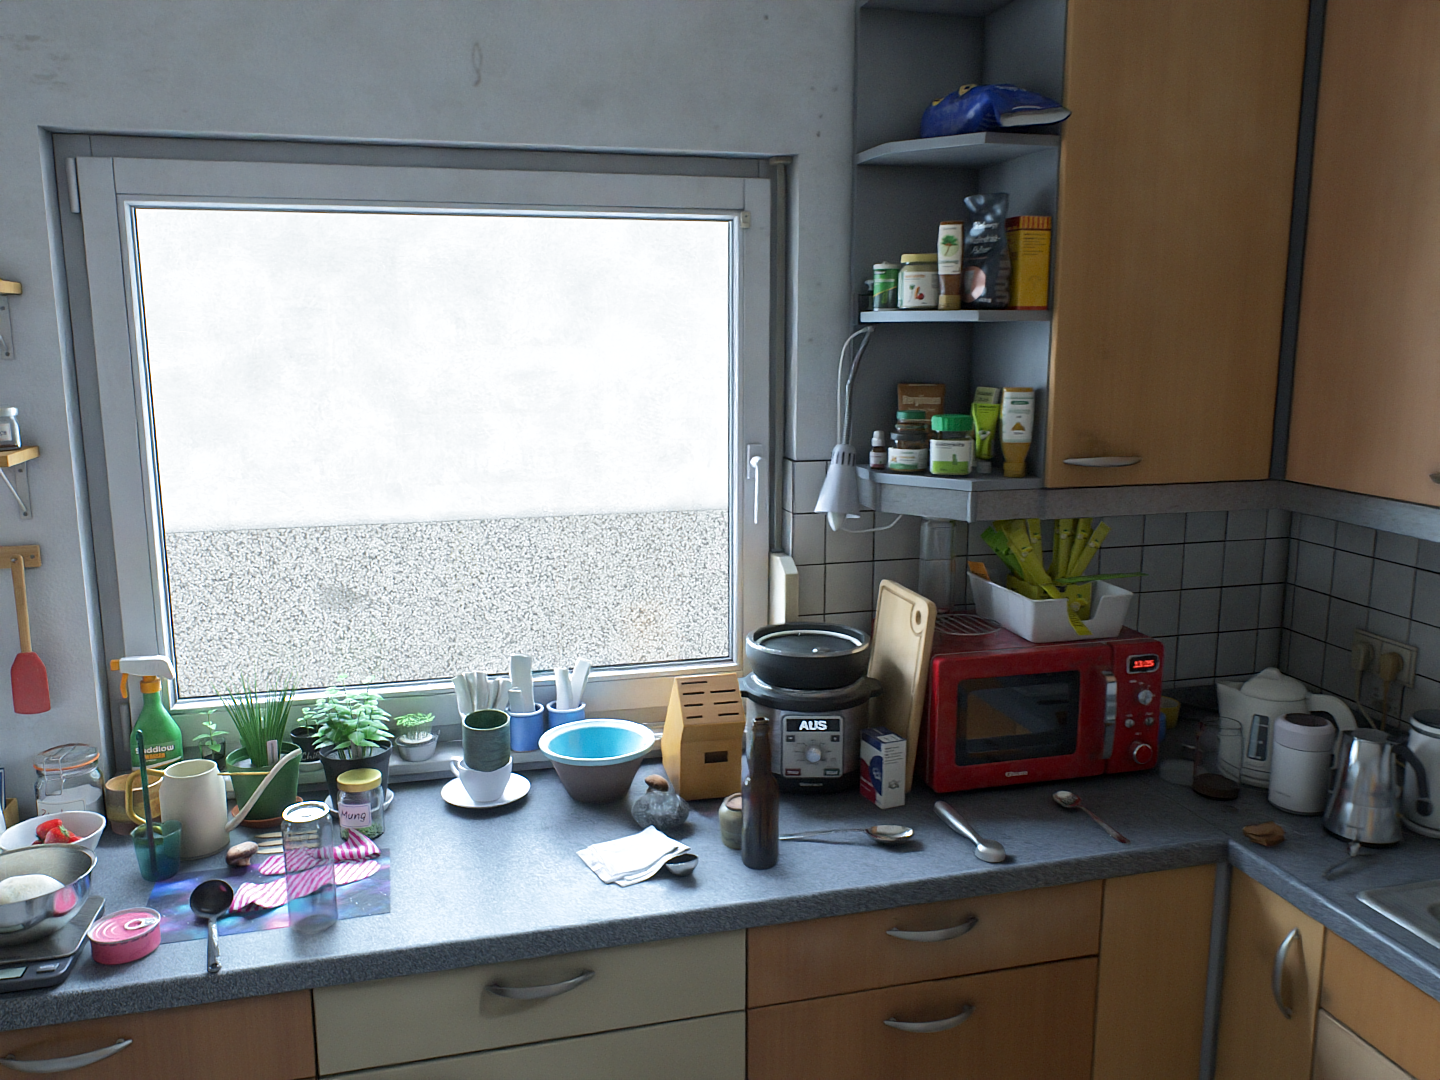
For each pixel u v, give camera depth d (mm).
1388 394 1851
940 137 1906
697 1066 1707
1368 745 1828
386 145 1981
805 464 2196
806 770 1996
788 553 2249
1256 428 2066
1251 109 1953
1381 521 1881
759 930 1694
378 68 1891
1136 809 1982
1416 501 1808
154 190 1882
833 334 2170
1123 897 1853
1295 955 1756
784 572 2186
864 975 1754
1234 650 2526
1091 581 2214
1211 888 1896
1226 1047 1923
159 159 1877
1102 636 2096
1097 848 1834
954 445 1986
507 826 1919
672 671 2262
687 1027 1691
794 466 2191
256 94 1851
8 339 1818
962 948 1791
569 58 1964
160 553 1995
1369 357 1884
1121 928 1863
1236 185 1971
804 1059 1752
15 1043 1449
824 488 2088
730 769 2008
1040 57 1937
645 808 1896
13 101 1768
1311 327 2004
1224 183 1964
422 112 1919
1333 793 1887
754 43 2039
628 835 1884
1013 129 1918
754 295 2170
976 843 1828
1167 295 1974
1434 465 1773
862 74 2076
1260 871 1796
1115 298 1949
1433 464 1774
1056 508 1995
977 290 1936
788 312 2197
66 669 1928
